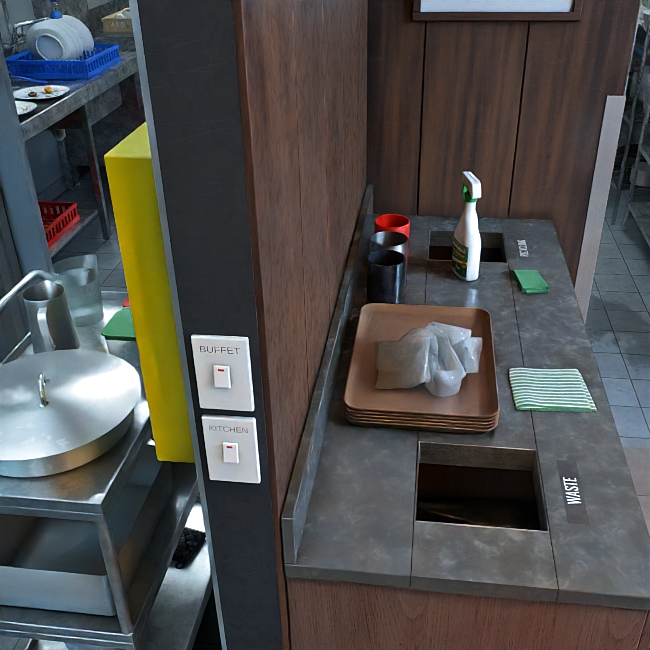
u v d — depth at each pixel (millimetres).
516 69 2134
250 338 977
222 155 854
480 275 2030
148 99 835
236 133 839
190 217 900
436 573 1167
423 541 1223
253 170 861
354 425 1485
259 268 925
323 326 1530
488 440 1438
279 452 1114
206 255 923
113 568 1391
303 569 1189
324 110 1386
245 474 1089
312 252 1332
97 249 4433
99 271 4182
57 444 1375
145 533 1681
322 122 1369
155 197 969
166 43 799
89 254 4376
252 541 1172
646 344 3432
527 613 1187
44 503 1322
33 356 1635
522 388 1569
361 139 2127
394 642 1266
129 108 4996
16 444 1374
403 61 2164
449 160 2294
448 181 2328
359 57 1955
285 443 1161
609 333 3520
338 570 1179
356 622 1253
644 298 3801
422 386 1531
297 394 1250
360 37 1953
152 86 824
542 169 2270
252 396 1017
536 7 2037
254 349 985
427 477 1601
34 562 1678
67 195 5209
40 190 4985
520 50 2107
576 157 2239
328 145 1463
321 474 1365
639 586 1138
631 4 2012
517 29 2081
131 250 1014
